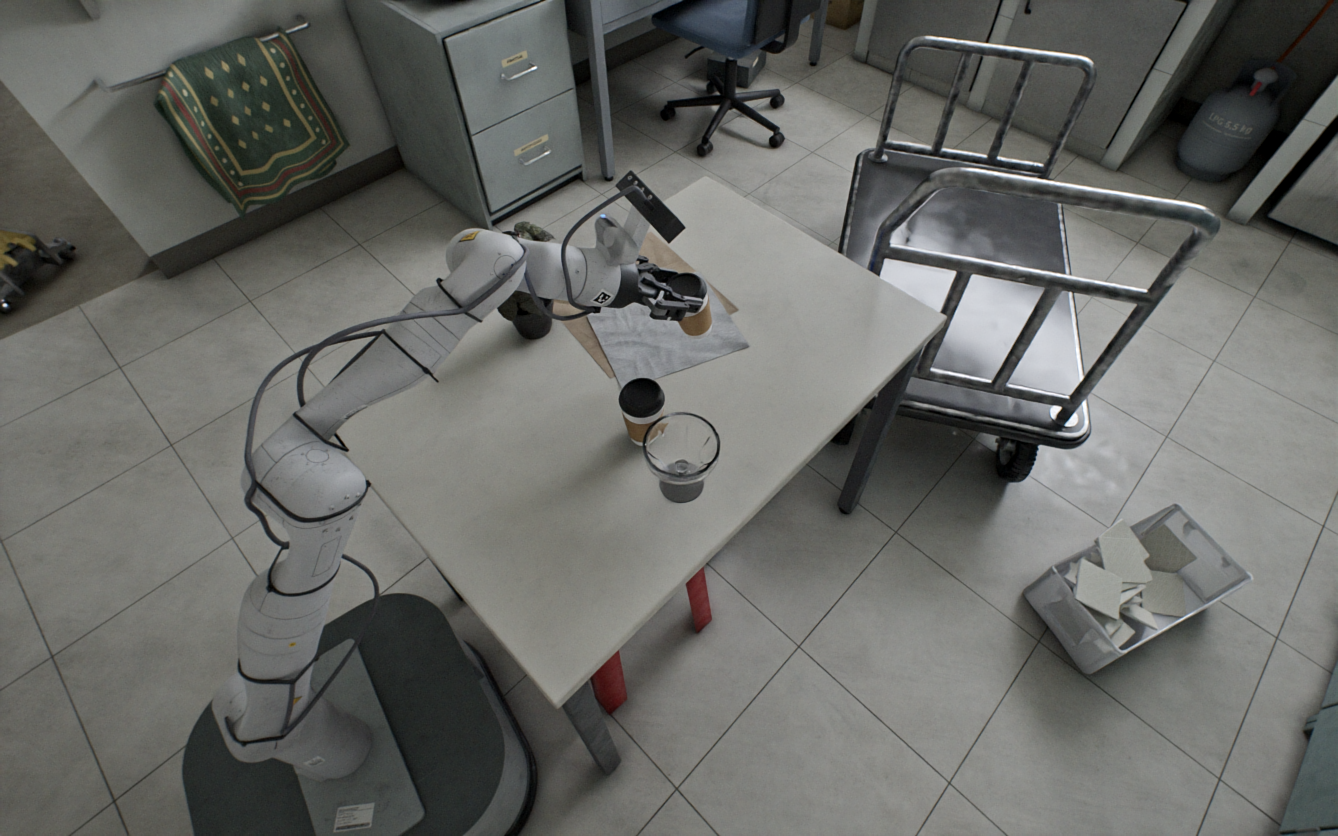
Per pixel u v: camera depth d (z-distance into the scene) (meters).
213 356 2.067
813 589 1.636
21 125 2.831
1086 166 2.744
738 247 1.314
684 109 2.970
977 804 1.359
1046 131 2.835
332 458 0.708
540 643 0.847
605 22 2.193
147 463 1.830
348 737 1.062
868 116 2.954
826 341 1.166
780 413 1.071
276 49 2.036
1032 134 2.883
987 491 1.807
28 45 1.737
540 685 0.816
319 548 0.716
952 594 1.630
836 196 2.595
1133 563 1.518
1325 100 2.169
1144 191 2.643
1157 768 1.403
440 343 0.748
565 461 1.012
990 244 1.986
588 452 1.022
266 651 0.779
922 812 1.350
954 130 2.895
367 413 1.062
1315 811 1.231
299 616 0.766
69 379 2.005
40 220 2.455
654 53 3.285
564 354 1.141
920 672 1.517
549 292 0.833
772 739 1.430
